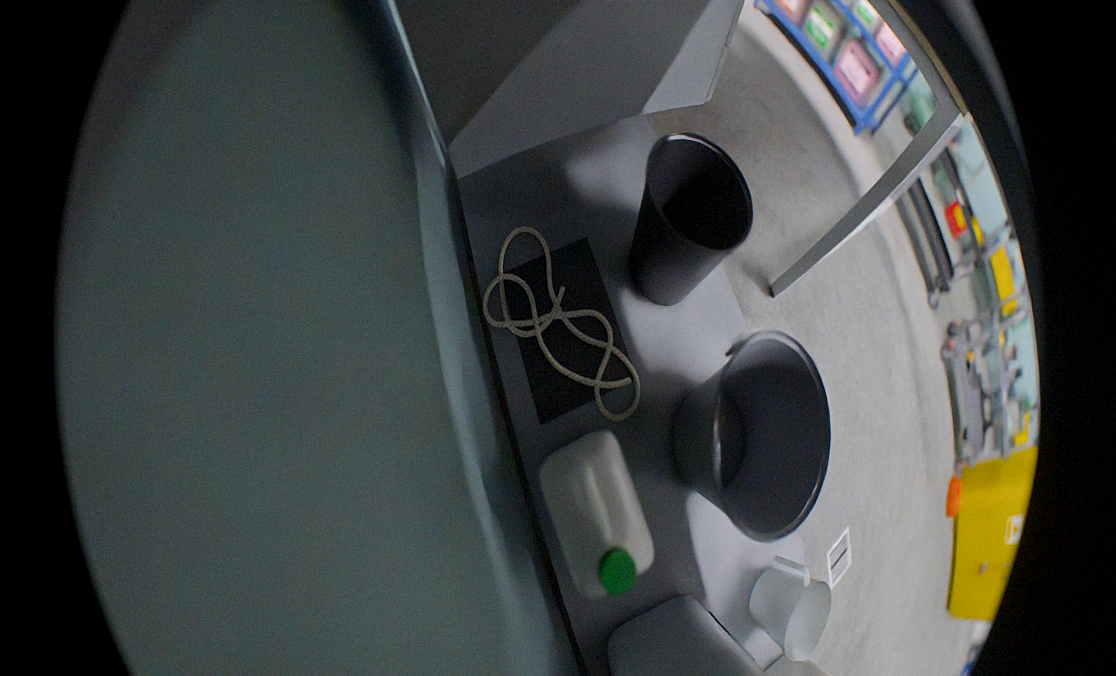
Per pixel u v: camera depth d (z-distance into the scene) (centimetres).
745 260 86.5
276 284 12.4
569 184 76.4
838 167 97.2
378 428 20.8
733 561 52.9
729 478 57.2
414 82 65.3
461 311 64.0
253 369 9.7
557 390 64.1
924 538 47.9
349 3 25.3
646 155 78.0
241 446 7.9
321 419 14.4
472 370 59.5
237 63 7.7
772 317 81.6
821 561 60.9
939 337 70.9
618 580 31.5
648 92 48.1
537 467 60.9
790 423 44.8
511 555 45.2
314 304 16.1
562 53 37.2
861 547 58.4
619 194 75.1
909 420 65.6
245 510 7.0
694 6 33.1
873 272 83.2
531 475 60.6
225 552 5.2
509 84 39.0
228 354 8.1
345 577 11.8
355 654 9.7
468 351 60.6
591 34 35.6
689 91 49.8
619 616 52.3
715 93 106.3
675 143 49.5
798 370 41.0
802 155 98.1
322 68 19.1
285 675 5.2
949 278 61.8
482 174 78.8
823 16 87.7
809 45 109.7
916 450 61.4
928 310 75.7
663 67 43.6
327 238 18.9
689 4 32.8
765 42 122.2
